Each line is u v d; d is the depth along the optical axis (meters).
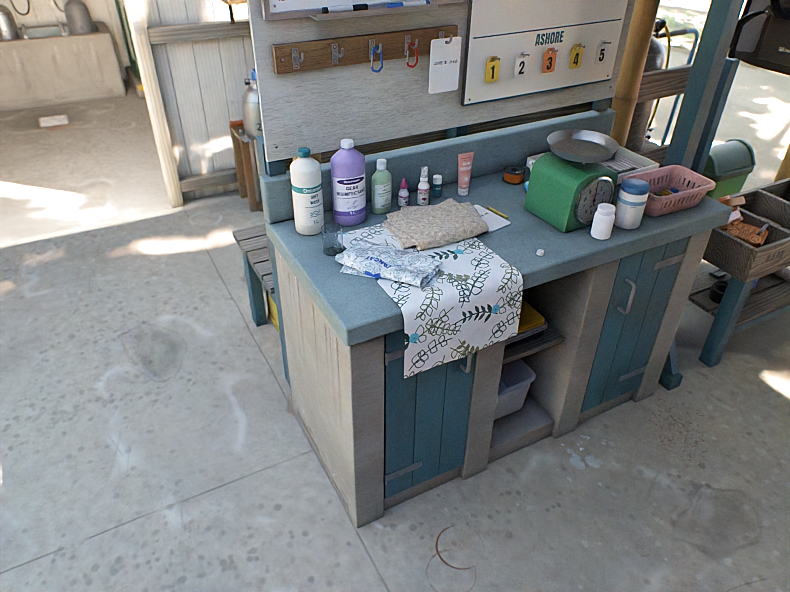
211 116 3.572
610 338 2.092
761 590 1.825
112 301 2.921
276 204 1.810
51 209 3.642
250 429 2.290
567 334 2.040
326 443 2.012
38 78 4.939
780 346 2.726
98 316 2.827
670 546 1.932
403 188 1.912
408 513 2.010
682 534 1.967
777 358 2.661
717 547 1.933
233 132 3.519
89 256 3.236
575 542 1.936
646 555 1.906
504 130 2.104
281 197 1.806
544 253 1.728
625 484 2.117
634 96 2.371
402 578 1.832
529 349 2.007
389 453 1.838
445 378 1.778
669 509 2.040
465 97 1.918
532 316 2.029
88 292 2.977
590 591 1.810
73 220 3.542
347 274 1.628
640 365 2.293
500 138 2.082
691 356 2.662
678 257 2.024
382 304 1.522
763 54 2.222
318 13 1.574
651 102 2.745
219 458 2.180
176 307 2.890
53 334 2.719
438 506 2.033
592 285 1.875
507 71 1.942
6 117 4.833
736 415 2.387
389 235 1.795
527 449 2.233
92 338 2.700
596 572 1.858
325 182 1.849
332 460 2.000
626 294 1.997
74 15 4.956
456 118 1.966
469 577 1.838
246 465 2.157
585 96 2.179
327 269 1.646
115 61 5.128
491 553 1.901
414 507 2.029
